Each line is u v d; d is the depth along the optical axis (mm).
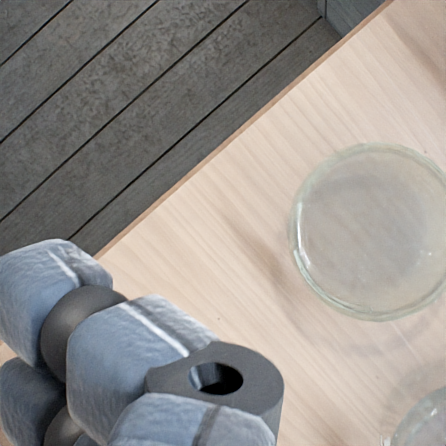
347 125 441
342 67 441
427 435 437
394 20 438
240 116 1359
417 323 438
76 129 1383
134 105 1374
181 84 1367
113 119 1388
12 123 1394
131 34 1375
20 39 1392
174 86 1368
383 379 439
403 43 438
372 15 441
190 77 1366
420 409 437
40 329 129
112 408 114
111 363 114
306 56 1349
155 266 450
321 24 1346
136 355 114
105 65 1379
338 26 1295
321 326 442
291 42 1357
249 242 446
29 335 130
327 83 442
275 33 1353
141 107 1373
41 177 1389
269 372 113
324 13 1311
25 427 139
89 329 118
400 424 438
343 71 441
